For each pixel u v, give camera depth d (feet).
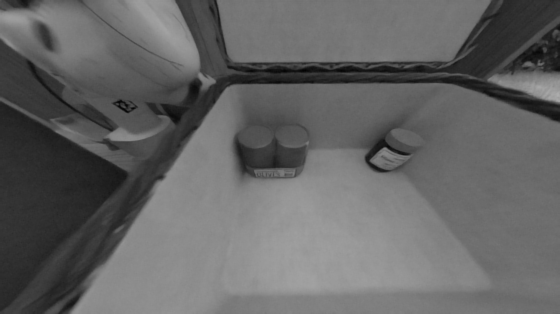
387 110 0.852
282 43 0.660
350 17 0.607
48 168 0.660
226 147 0.667
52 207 0.673
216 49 1.322
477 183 0.628
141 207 0.257
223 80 0.648
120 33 0.283
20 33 0.538
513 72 14.680
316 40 0.655
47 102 1.367
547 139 0.465
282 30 0.631
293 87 0.721
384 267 0.627
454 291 0.564
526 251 0.506
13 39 0.540
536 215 0.486
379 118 0.905
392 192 0.893
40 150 0.637
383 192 0.893
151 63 0.336
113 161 1.135
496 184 0.573
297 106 0.819
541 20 0.824
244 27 0.623
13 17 0.526
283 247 0.682
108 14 0.262
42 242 0.645
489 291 0.560
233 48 0.669
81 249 0.182
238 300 0.512
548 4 0.802
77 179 0.758
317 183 0.942
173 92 0.503
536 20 0.839
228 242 0.681
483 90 0.618
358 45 0.668
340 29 0.631
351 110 0.848
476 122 0.629
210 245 0.497
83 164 0.781
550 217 0.461
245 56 0.690
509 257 0.543
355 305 0.453
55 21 0.280
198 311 0.381
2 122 0.547
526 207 0.505
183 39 0.360
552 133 0.456
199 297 0.414
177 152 0.354
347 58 0.700
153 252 0.268
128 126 0.934
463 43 0.676
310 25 0.622
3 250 0.551
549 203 0.462
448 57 0.703
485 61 1.045
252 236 0.716
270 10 0.590
